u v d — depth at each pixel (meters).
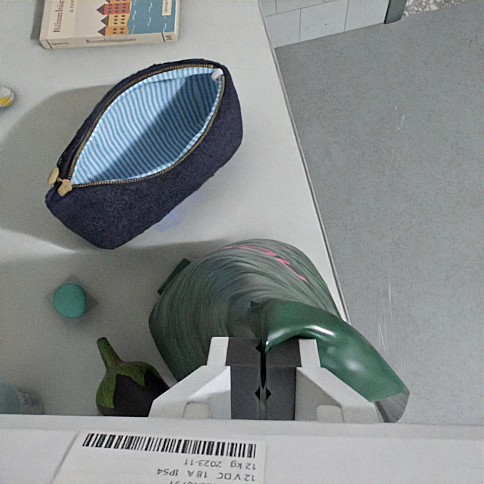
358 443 0.100
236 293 0.199
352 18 1.681
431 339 1.400
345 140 1.608
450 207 1.512
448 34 1.696
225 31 0.672
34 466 0.095
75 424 0.106
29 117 0.656
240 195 0.598
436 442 0.100
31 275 0.589
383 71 1.673
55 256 0.594
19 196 0.622
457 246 1.474
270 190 0.597
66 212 0.503
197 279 0.324
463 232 1.485
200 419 0.108
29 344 0.564
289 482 0.091
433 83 1.644
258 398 0.143
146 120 0.580
